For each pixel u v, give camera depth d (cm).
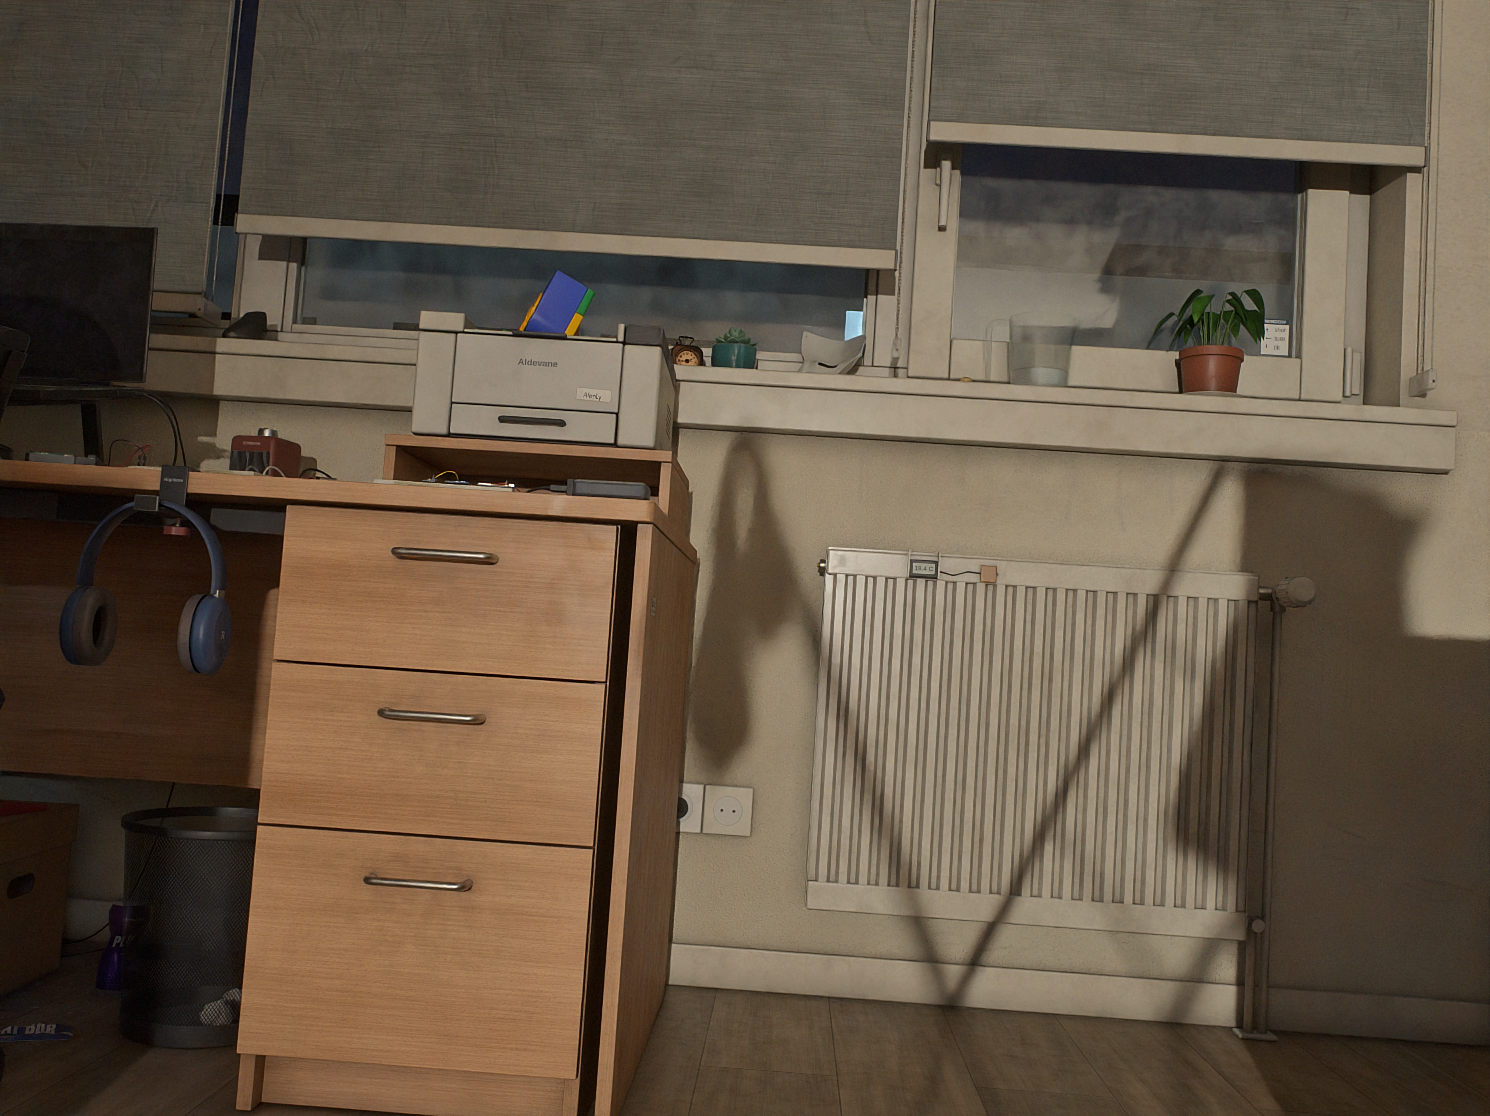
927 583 226.6
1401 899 229.7
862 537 237.2
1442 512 234.4
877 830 223.9
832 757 224.2
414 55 242.4
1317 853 230.7
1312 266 251.4
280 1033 155.8
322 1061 160.4
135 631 223.2
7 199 242.6
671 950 231.5
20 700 223.0
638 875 168.3
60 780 238.4
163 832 179.3
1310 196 252.4
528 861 156.4
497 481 227.6
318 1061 160.4
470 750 157.6
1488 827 230.1
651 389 197.1
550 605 158.6
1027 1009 228.9
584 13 242.2
